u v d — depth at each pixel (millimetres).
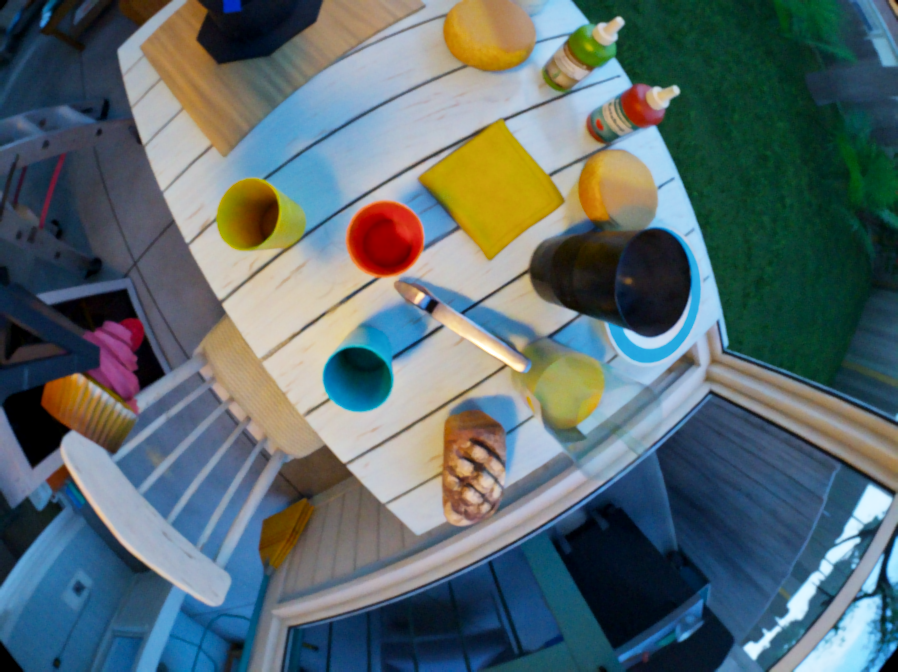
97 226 865
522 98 398
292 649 620
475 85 385
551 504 701
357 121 373
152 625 674
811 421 383
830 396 345
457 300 443
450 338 452
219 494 1203
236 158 354
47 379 66
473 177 409
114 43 619
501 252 439
